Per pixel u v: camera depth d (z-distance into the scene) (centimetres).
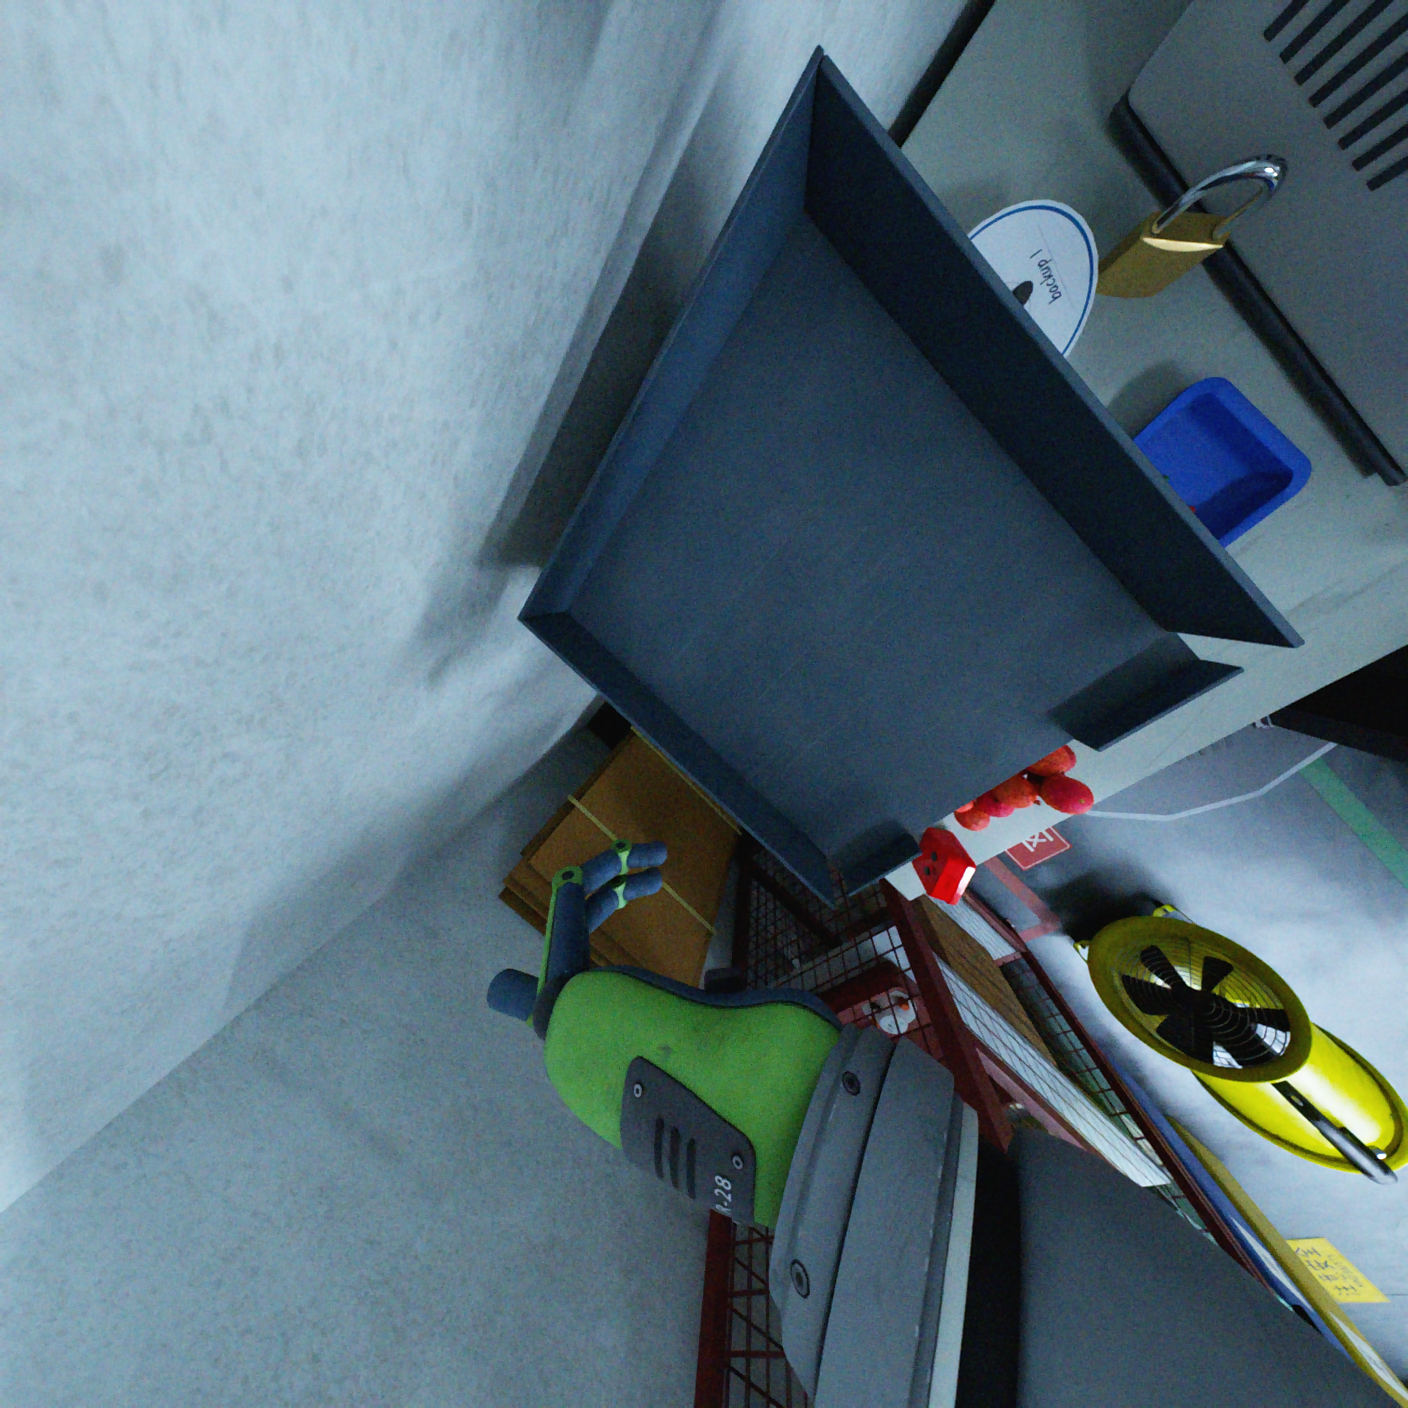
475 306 13.3
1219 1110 139.0
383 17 8.3
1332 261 22.1
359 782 29.4
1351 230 21.0
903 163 12.8
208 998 34.7
